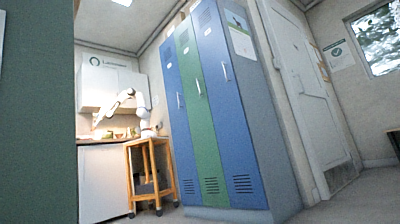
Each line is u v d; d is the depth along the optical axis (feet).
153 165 6.853
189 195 5.758
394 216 3.412
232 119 4.663
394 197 4.349
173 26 7.250
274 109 5.371
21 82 0.930
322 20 10.103
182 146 6.101
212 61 5.243
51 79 1.012
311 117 6.207
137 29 10.119
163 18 9.695
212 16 5.306
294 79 6.210
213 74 5.196
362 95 8.789
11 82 0.906
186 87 6.058
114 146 7.786
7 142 0.835
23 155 0.853
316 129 6.152
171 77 6.711
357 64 8.963
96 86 9.074
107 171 7.345
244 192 4.334
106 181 7.219
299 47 7.790
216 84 5.100
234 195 4.538
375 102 8.452
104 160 7.399
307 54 8.194
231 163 4.638
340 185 5.825
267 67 5.625
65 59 1.086
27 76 0.952
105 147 7.565
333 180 5.613
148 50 11.265
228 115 4.760
